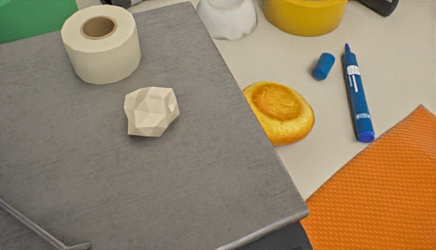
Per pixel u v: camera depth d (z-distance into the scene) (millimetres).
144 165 304
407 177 365
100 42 336
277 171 305
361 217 340
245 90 387
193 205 284
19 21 426
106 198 285
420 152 378
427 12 541
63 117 331
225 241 268
